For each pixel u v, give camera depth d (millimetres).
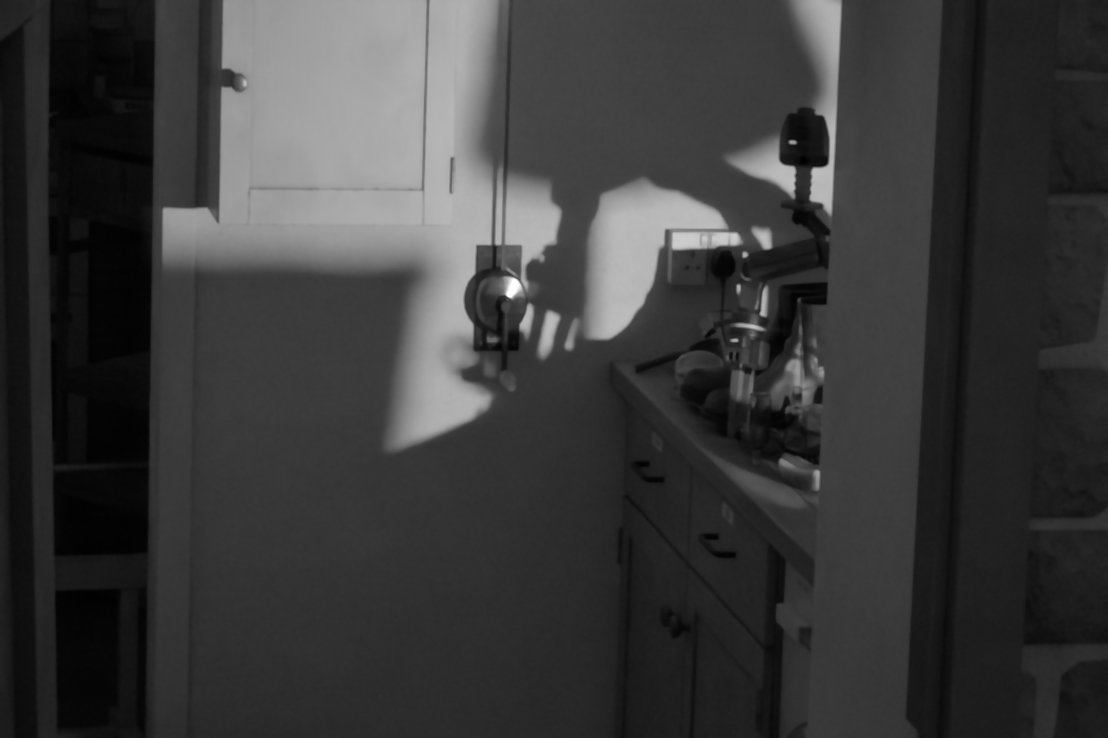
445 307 6399
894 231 3459
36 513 2868
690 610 6033
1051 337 3348
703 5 6414
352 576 6445
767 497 5547
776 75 6469
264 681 6440
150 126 8313
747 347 5844
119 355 9058
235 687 6430
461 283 6398
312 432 6382
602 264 6454
